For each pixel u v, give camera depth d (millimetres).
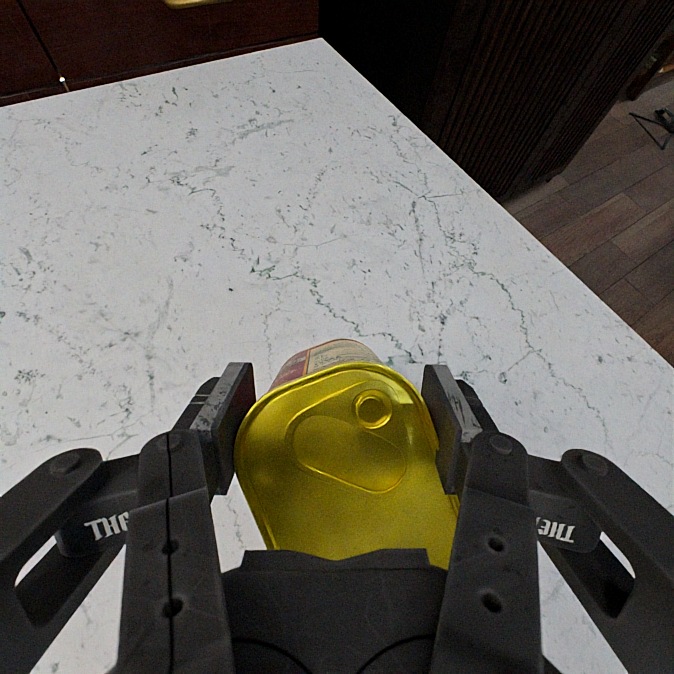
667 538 63
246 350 302
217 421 90
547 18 747
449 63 684
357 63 872
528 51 803
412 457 108
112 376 278
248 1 587
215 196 373
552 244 1456
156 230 344
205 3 529
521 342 340
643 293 1399
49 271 311
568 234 1494
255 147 414
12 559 58
